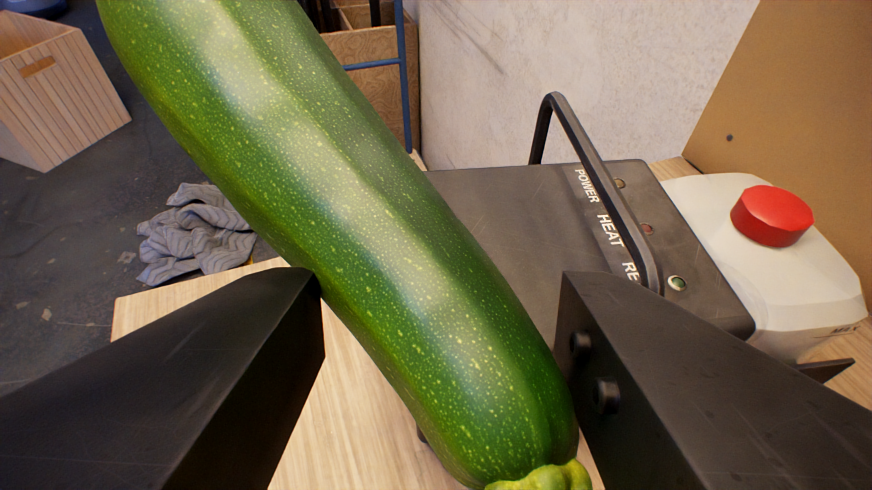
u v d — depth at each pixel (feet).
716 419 0.194
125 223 5.494
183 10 0.341
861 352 1.360
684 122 1.994
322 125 0.332
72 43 5.879
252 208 0.344
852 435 0.188
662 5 1.942
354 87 0.392
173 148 6.526
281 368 0.269
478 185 1.102
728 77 1.704
